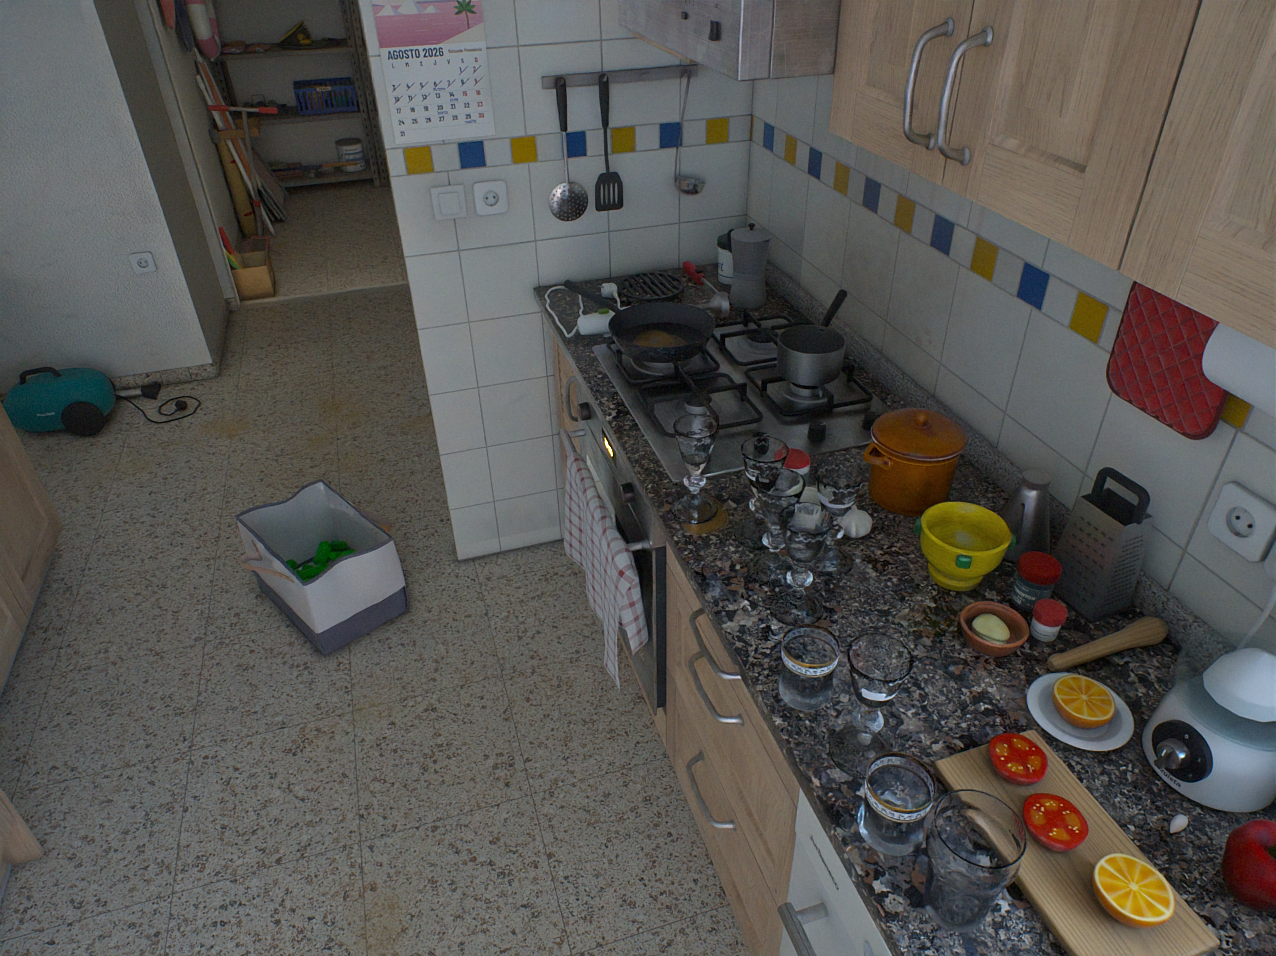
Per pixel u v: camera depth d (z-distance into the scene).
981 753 1.096
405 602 2.632
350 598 2.480
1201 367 1.127
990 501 1.553
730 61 1.255
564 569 2.796
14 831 1.938
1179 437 1.218
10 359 3.615
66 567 2.847
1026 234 1.429
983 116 0.992
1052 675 1.202
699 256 2.504
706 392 1.809
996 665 1.237
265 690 2.402
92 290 3.568
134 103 3.375
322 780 2.160
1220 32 0.709
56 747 2.257
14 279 3.462
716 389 1.809
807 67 1.263
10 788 2.157
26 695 2.402
